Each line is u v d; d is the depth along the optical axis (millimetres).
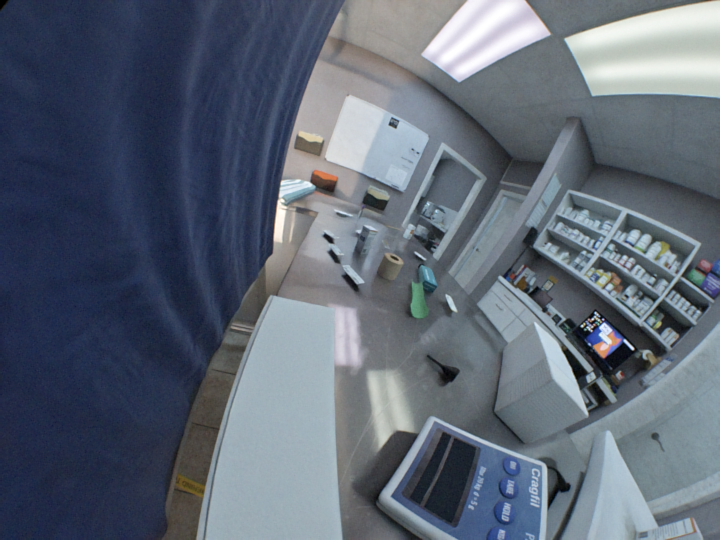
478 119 1584
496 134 1670
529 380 171
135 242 77
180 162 95
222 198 195
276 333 155
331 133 1658
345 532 56
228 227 240
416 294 394
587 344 815
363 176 2057
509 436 156
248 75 116
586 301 968
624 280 647
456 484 68
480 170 2115
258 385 110
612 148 516
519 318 1322
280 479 65
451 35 577
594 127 524
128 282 74
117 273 63
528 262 1571
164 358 126
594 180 859
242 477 56
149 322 102
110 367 53
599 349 709
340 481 89
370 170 2008
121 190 51
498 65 654
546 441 152
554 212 1180
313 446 91
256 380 112
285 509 51
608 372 587
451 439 103
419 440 106
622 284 662
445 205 3643
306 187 946
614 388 455
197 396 208
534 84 617
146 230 89
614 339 616
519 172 1891
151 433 77
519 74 620
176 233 123
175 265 135
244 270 372
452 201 3421
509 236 1356
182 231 130
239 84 113
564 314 1157
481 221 2599
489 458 80
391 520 69
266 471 66
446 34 585
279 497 56
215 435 475
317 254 371
